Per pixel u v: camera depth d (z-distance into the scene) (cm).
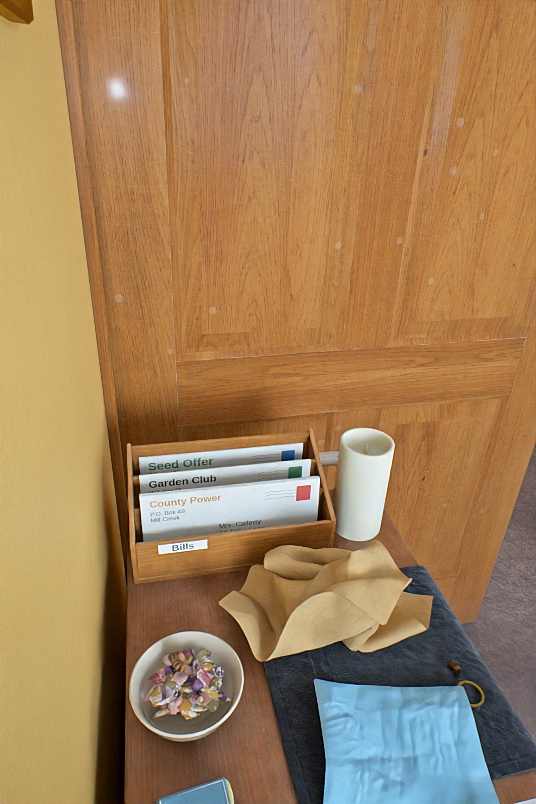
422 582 71.3
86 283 75.8
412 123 87.9
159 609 66.7
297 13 76.8
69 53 65.9
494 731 54.5
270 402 106.9
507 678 147.4
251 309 96.6
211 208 86.6
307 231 92.3
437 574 147.1
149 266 88.5
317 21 77.8
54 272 49.7
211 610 66.9
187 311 94.4
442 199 95.5
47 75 53.9
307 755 51.9
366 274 98.7
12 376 32.2
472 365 114.9
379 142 88.1
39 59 49.8
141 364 96.3
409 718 54.5
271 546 72.0
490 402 122.2
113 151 79.3
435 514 134.8
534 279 109.2
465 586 152.2
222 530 72.9
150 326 93.4
